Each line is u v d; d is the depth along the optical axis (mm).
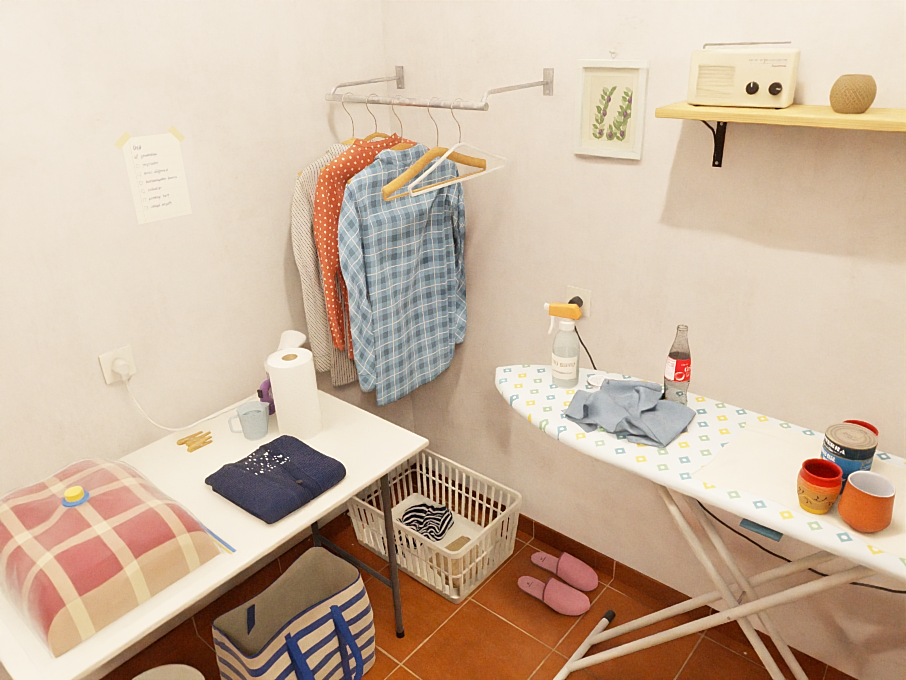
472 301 2339
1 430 1615
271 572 2389
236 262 1983
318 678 1872
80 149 1592
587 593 2296
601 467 2222
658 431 1496
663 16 1604
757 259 1660
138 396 1856
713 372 1843
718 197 1669
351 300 1881
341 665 1947
